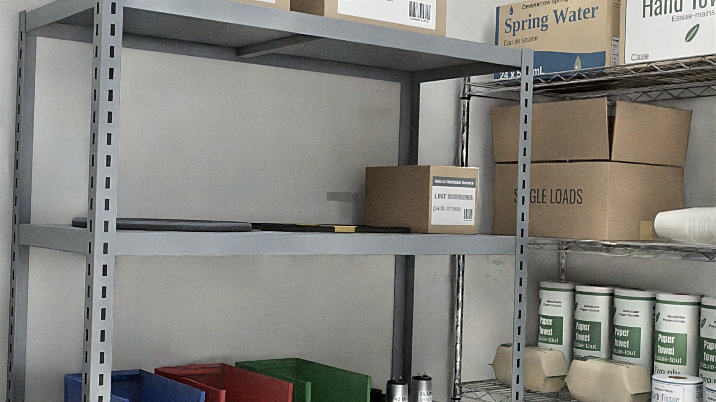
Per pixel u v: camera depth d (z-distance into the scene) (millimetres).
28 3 2126
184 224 1905
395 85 2712
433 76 2663
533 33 2712
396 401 2285
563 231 2586
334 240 2052
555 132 2602
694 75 2517
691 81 2591
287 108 2510
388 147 2701
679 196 2641
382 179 2501
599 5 2530
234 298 2429
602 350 2749
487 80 2729
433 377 2806
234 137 2423
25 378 2133
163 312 2319
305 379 2381
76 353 2198
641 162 2542
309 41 2162
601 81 2684
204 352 2383
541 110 2634
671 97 2783
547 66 2668
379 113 2681
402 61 2553
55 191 2166
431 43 2197
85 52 2201
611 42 2522
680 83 2618
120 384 2153
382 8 2220
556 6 2648
